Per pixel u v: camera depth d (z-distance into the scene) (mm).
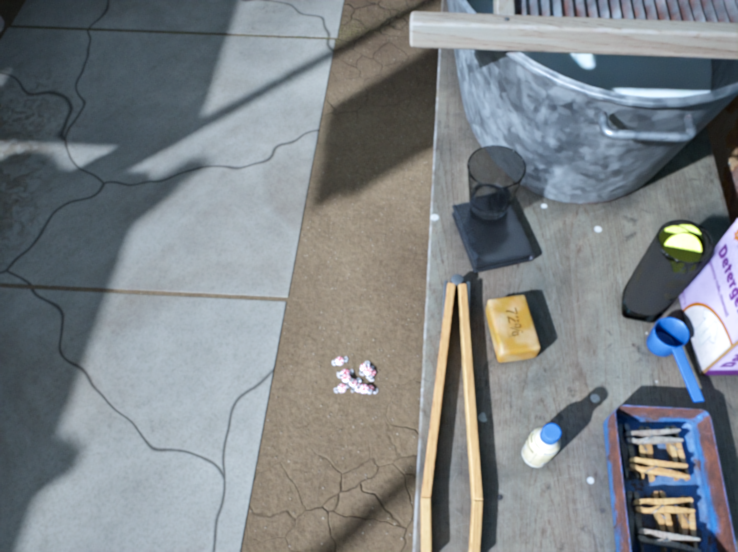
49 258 1341
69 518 1067
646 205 869
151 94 1600
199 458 1120
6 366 1212
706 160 912
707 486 657
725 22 602
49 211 1406
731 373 732
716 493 636
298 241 1366
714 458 645
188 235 1373
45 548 1043
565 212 863
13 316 1268
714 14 624
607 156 721
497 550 639
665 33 596
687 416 685
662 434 680
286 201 1422
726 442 697
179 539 1050
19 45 1697
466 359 723
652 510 636
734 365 709
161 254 1347
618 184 806
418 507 661
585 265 818
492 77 720
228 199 1425
